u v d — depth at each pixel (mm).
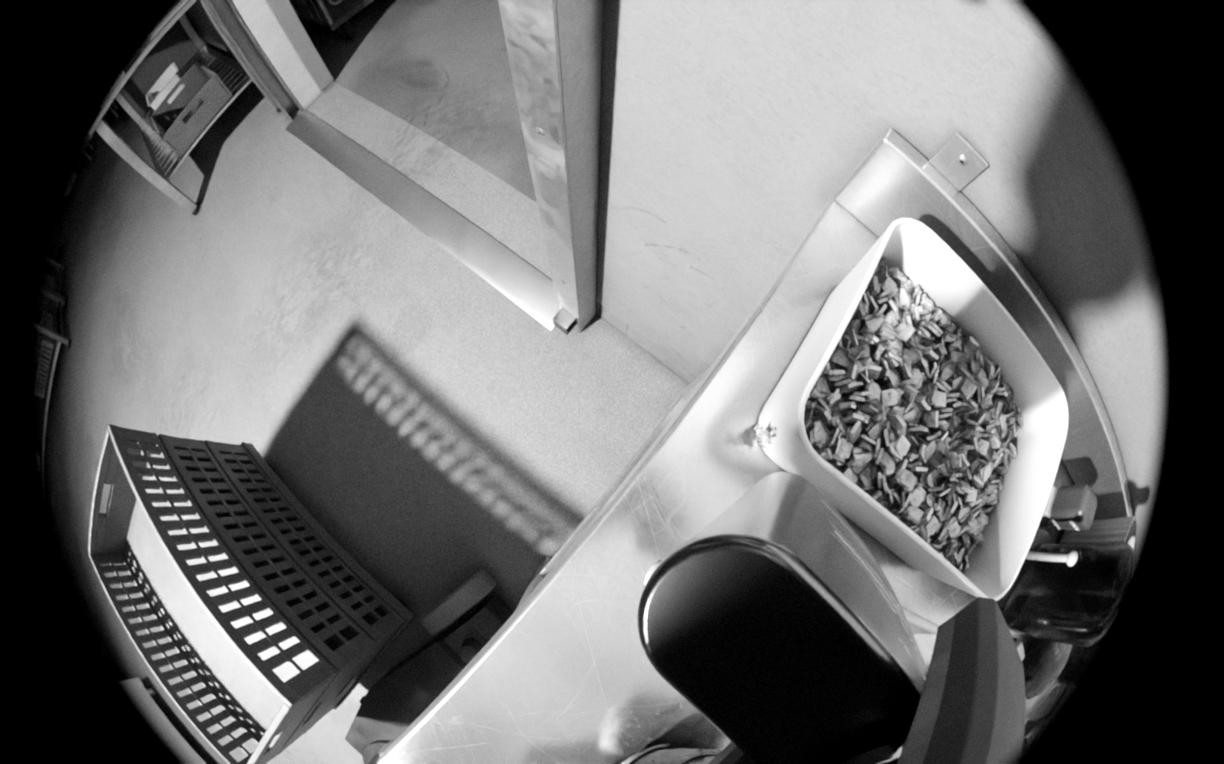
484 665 276
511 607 1087
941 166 236
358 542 1103
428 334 1193
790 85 285
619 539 292
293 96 1234
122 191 1315
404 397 1166
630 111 439
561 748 265
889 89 225
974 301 239
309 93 1291
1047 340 242
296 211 1254
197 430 1137
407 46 1373
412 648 1060
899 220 228
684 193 512
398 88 1333
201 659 575
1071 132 117
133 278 1225
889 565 289
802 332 315
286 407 1156
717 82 331
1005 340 237
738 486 298
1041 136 147
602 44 367
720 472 299
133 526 614
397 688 885
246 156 1300
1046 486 208
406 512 1120
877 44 199
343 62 1368
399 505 1122
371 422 1155
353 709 1014
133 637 426
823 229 328
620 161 538
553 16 284
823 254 325
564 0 276
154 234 1256
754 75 299
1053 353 243
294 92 1224
